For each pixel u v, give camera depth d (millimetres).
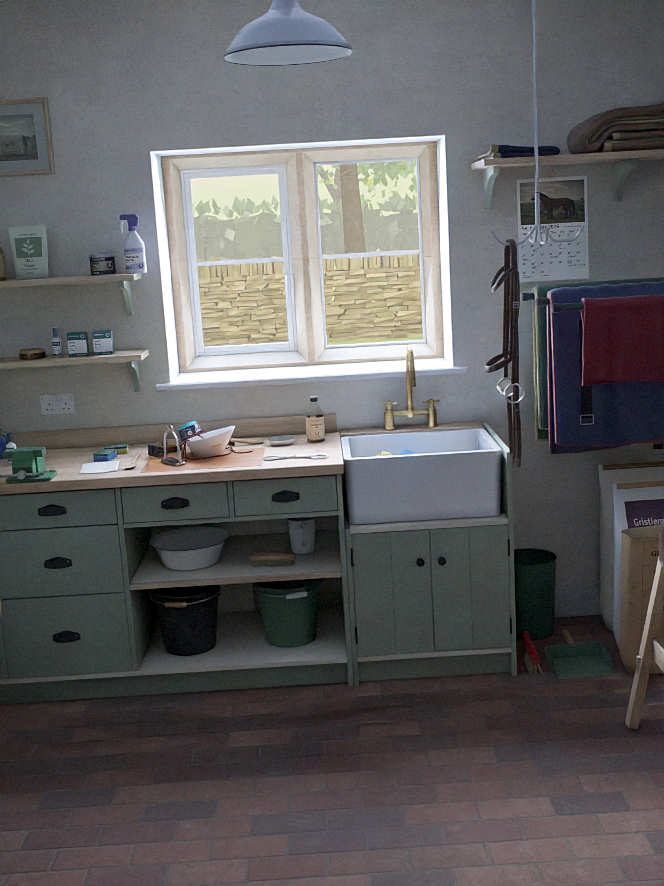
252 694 4211
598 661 4331
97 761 3748
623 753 3601
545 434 4458
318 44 2839
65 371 4555
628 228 4501
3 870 3134
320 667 4257
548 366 4121
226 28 4299
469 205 4464
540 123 4406
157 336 4537
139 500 4059
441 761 3615
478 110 4389
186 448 4458
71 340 4401
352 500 4124
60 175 4395
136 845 3225
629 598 4125
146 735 3920
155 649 4403
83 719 4078
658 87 4390
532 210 4466
